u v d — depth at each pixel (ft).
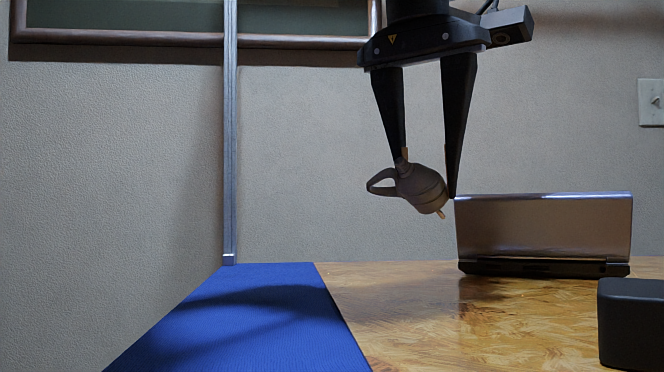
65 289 3.434
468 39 1.371
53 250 3.440
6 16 3.492
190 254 3.529
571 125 3.863
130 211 3.504
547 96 3.857
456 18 1.394
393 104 1.565
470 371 0.834
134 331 3.463
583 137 3.868
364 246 3.654
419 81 3.762
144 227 3.508
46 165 3.465
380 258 3.660
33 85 3.485
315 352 0.983
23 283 3.409
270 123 3.634
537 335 1.066
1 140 3.445
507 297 1.528
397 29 1.500
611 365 0.840
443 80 1.453
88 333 3.433
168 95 3.573
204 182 3.565
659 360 0.804
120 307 3.463
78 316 3.432
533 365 0.862
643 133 3.919
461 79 1.419
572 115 3.868
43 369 3.392
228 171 2.660
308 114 3.665
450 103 1.448
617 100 3.912
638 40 3.957
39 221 3.441
